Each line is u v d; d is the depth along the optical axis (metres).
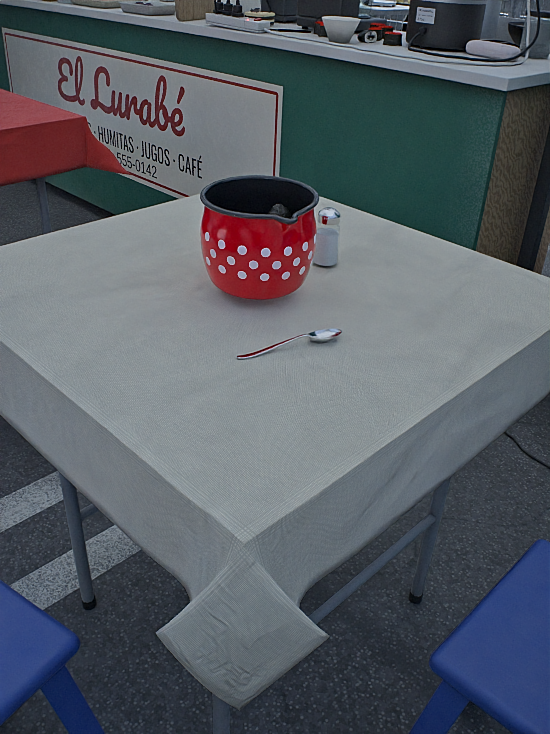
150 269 0.992
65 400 0.723
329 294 0.946
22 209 3.219
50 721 1.137
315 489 0.611
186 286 0.949
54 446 0.800
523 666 0.765
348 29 1.887
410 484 0.757
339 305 0.919
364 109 1.882
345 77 1.888
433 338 0.853
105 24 2.587
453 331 0.870
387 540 1.526
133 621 1.317
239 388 0.742
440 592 1.407
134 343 0.813
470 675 0.754
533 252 1.936
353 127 1.931
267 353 0.806
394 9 3.683
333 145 2.007
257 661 0.601
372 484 0.680
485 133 1.653
